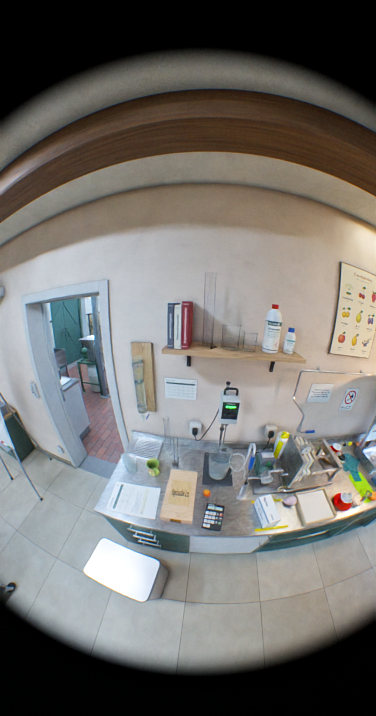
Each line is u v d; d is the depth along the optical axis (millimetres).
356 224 634
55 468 1534
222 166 524
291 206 676
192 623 387
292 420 1140
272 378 1041
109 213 758
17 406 1453
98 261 871
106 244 832
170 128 234
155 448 1197
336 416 1108
